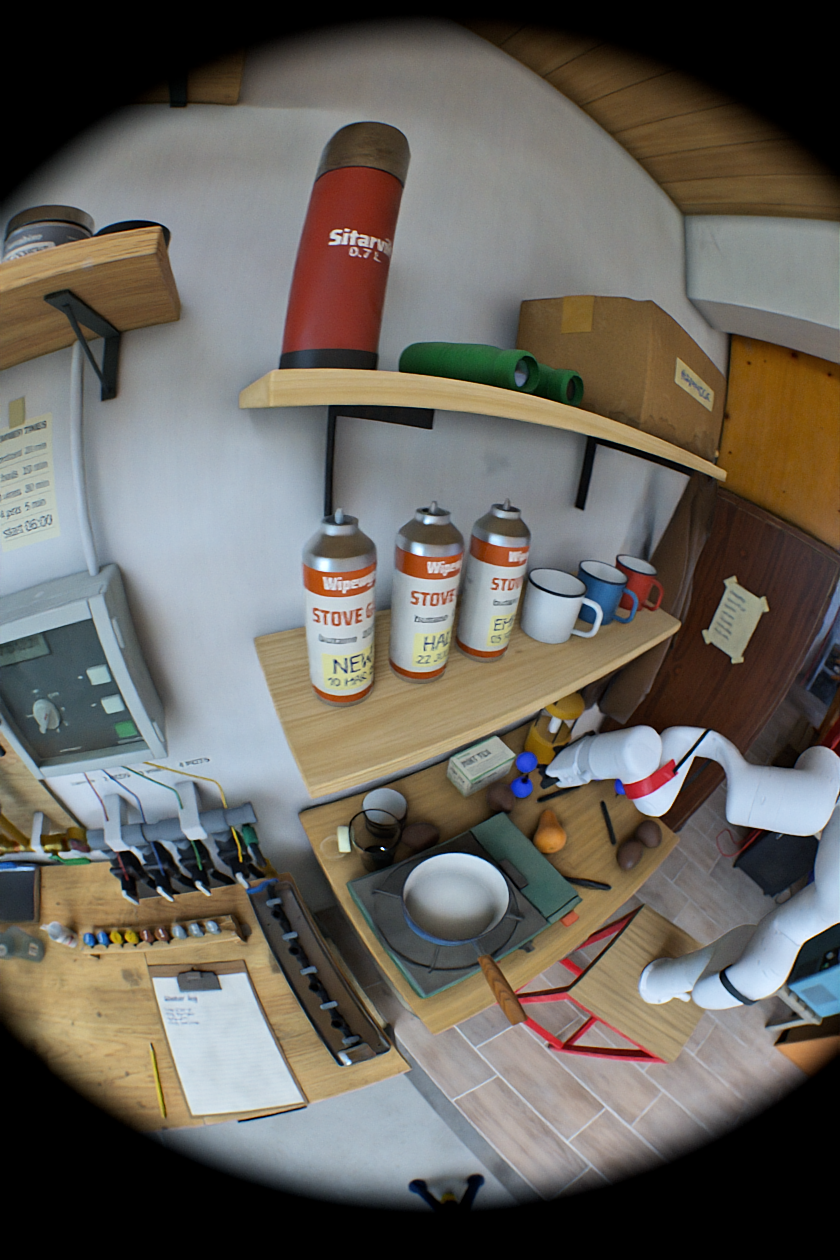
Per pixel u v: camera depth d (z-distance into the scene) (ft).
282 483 1.358
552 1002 2.535
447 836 2.296
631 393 1.045
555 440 1.970
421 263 1.092
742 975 0.603
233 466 1.213
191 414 1.016
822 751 0.873
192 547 1.265
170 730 1.539
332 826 2.252
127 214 0.365
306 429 1.298
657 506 2.952
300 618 1.695
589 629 1.915
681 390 1.112
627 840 2.097
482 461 1.798
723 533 2.922
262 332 0.990
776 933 0.657
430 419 0.761
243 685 1.683
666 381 1.033
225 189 0.506
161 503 1.109
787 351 1.904
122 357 0.727
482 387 0.674
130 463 0.959
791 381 2.040
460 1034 2.194
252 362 1.039
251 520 1.360
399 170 0.434
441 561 1.194
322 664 1.192
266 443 1.241
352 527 1.046
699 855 4.278
